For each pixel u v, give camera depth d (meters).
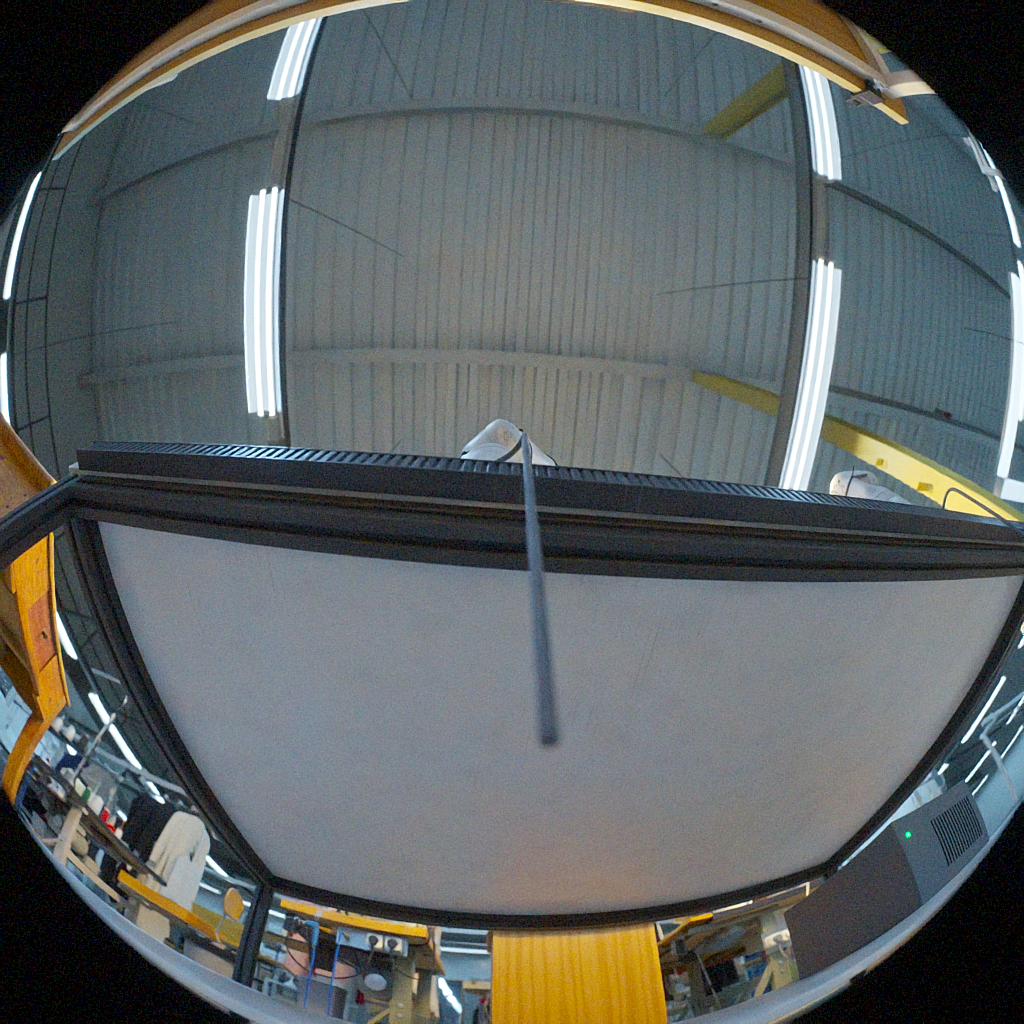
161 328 5.741
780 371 6.064
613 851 0.779
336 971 1.696
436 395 6.315
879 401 2.639
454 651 0.557
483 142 4.913
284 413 2.714
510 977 0.917
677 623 0.544
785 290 5.618
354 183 5.079
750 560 0.470
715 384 5.047
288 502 0.449
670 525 0.479
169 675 0.598
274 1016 0.074
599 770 0.655
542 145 4.989
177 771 0.660
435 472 0.456
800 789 0.731
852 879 0.442
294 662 0.570
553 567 0.458
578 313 5.900
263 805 0.738
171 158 4.229
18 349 3.718
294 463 0.451
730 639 0.556
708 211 5.284
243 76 4.053
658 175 5.083
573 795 0.682
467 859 0.787
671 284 5.718
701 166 4.962
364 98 4.536
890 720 0.668
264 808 0.744
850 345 5.910
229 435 6.398
